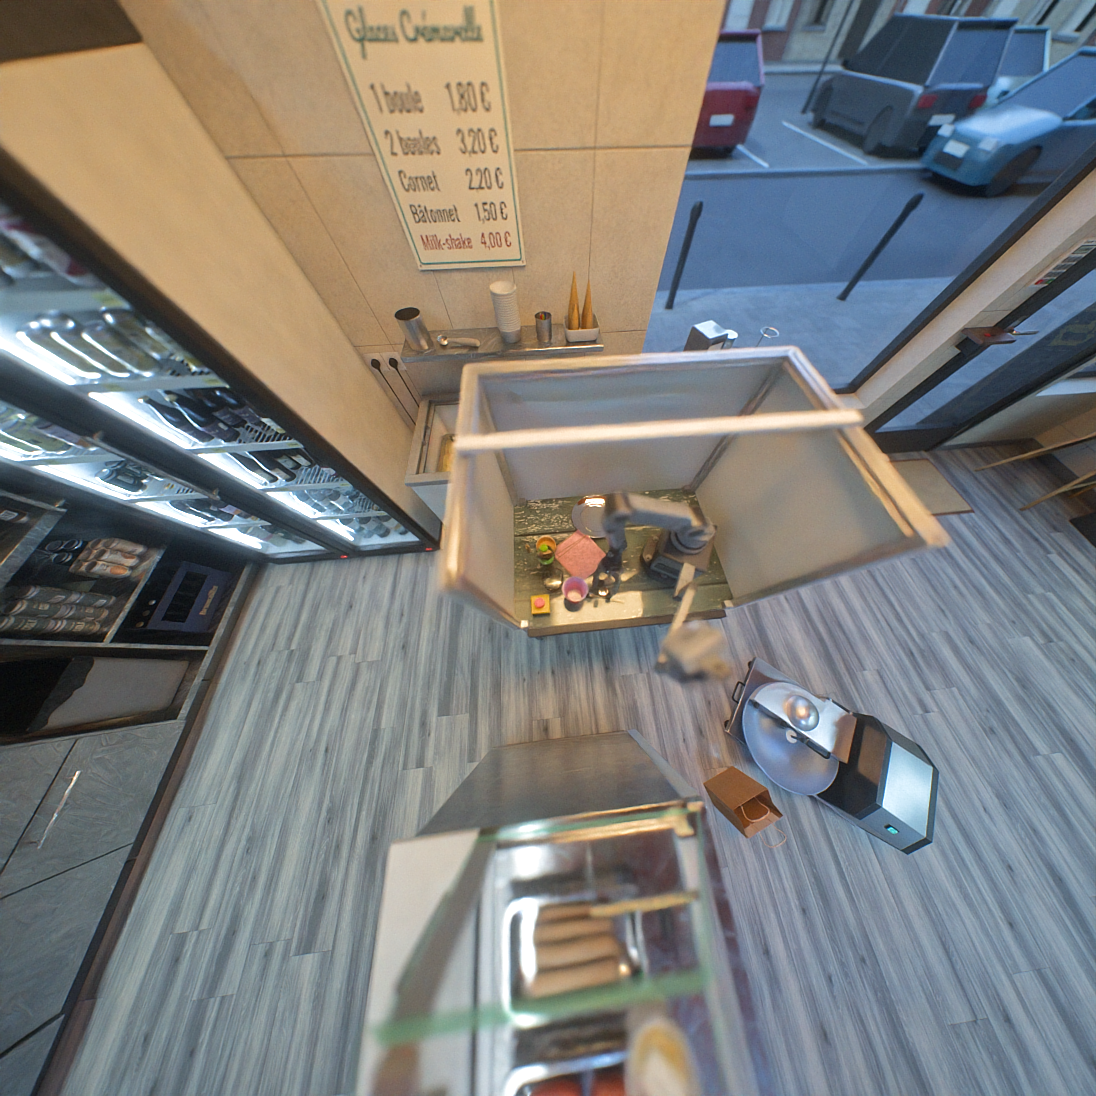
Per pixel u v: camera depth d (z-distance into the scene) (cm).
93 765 115.1
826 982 113.1
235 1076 103.2
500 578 84.0
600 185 86.9
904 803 112.7
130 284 55.5
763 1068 53.1
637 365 68.0
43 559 138.9
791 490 75.1
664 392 79.2
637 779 86.7
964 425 215.0
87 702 119.2
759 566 89.7
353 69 66.2
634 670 164.5
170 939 117.9
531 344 113.8
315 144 75.3
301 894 123.8
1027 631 174.8
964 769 144.0
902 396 180.9
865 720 134.4
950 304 144.7
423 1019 32.2
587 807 73.7
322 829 133.3
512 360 133.9
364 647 170.0
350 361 117.5
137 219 57.3
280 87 67.7
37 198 45.8
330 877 126.2
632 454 102.6
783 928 119.6
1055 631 174.8
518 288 108.6
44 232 48.3
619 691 159.6
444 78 68.3
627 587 106.6
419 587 187.0
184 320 63.5
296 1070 103.7
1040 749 147.8
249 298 78.3
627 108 75.1
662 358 68.8
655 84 72.3
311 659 166.9
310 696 158.2
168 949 116.7
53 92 48.3
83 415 78.9
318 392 99.3
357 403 119.5
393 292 105.8
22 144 44.9
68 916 106.6
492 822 71.6
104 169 53.4
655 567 99.8
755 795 118.0
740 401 84.8
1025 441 243.2
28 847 100.1
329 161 77.9
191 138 68.0
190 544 158.6
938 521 210.7
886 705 156.7
